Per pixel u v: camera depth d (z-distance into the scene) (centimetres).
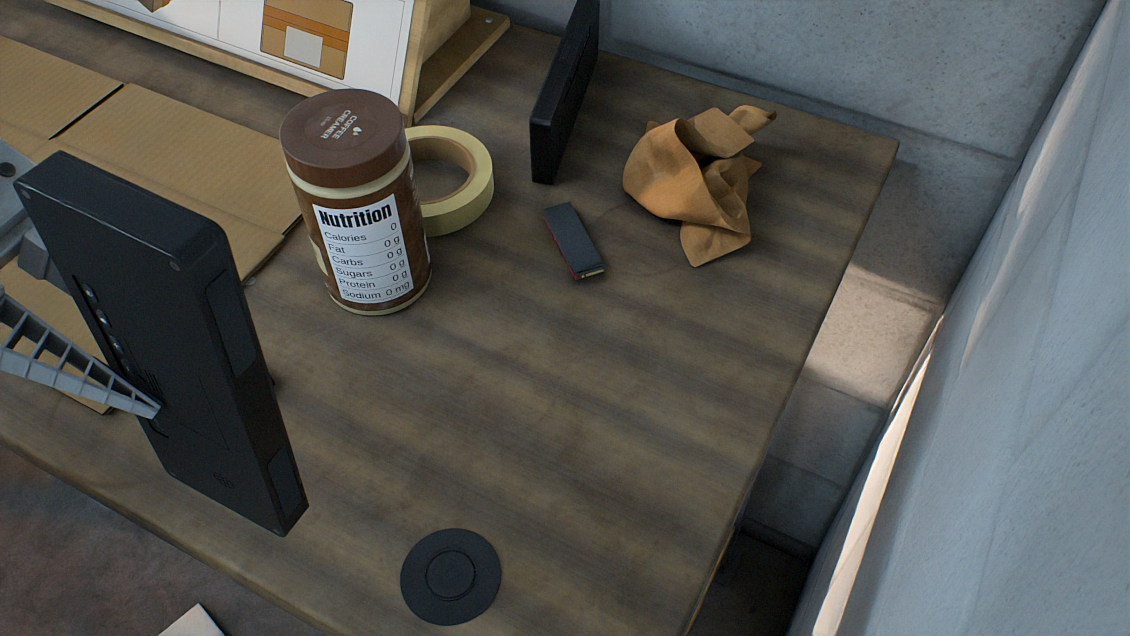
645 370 64.2
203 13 85.6
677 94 83.7
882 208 88.4
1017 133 76.0
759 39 81.5
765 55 82.4
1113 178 39.3
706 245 70.3
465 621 52.9
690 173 68.3
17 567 147.7
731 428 61.1
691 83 84.7
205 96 84.1
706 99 83.2
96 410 61.6
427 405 62.5
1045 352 38.6
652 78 85.2
